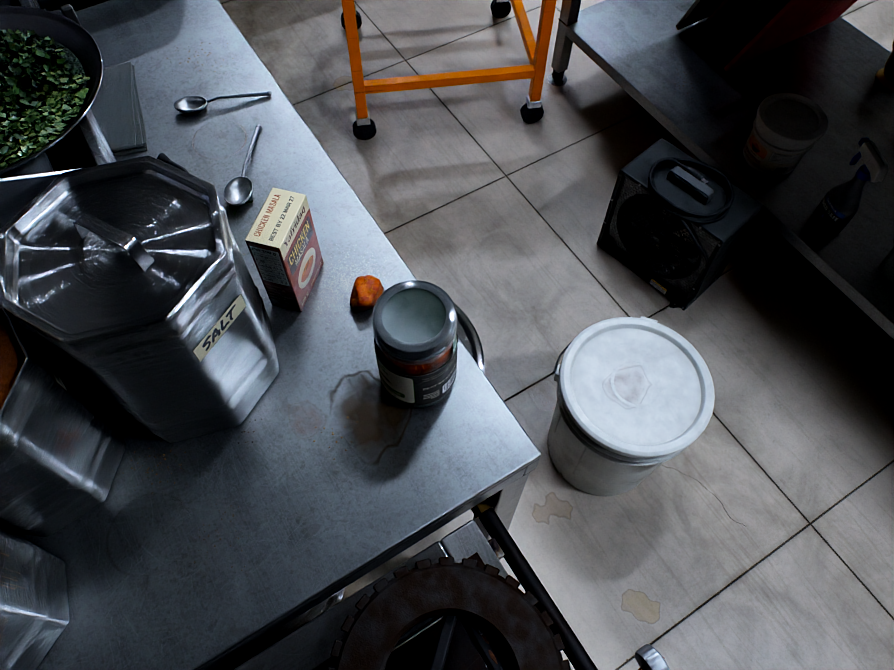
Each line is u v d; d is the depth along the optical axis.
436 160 2.028
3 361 0.536
